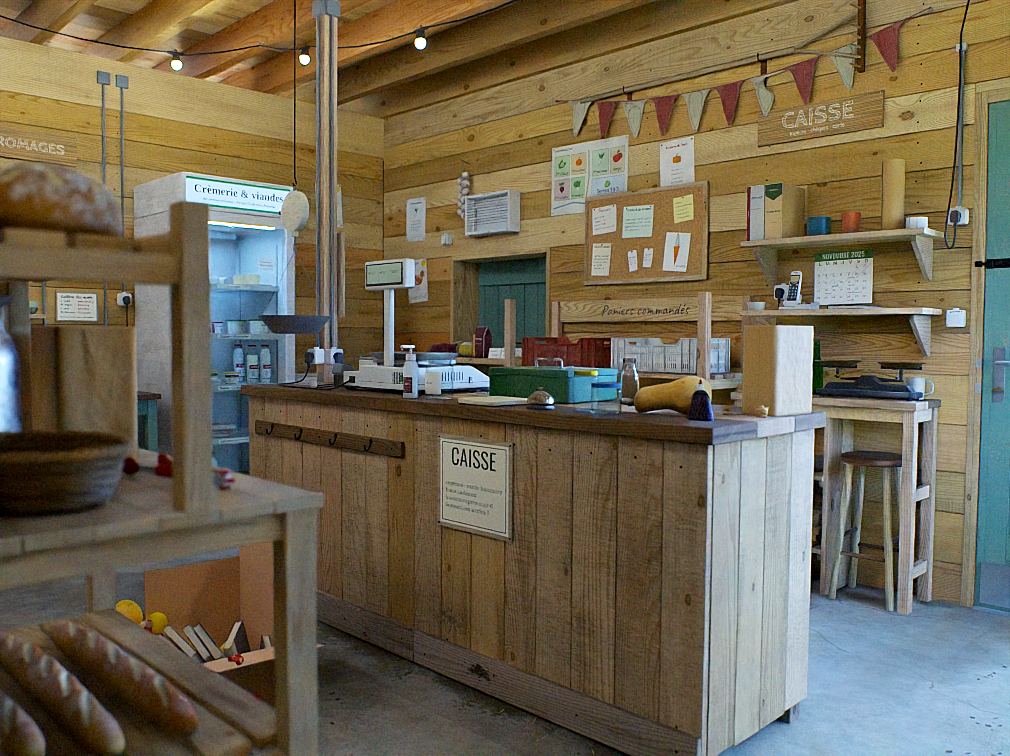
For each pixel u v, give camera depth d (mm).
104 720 1213
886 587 3451
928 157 3559
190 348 1111
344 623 3155
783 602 2364
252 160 5494
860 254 3772
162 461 1472
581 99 4827
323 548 3275
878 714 2492
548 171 5086
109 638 1670
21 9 4582
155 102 5032
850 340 3823
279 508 1212
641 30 4529
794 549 2398
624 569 2248
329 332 3853
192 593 2816
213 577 2861
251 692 2482
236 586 2914
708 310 3855
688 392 2303
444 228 5768
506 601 2568
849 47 3760
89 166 4784
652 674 2192
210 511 1138
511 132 5296
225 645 2451
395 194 6139
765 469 2260
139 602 3514
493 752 2267
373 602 3053
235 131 5405
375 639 3019
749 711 2252
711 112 4292
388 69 5324
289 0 4383
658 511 2166
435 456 2783
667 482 2144
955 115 3476
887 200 3523
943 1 3491
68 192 1079
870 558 3504
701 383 2187
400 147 6084
